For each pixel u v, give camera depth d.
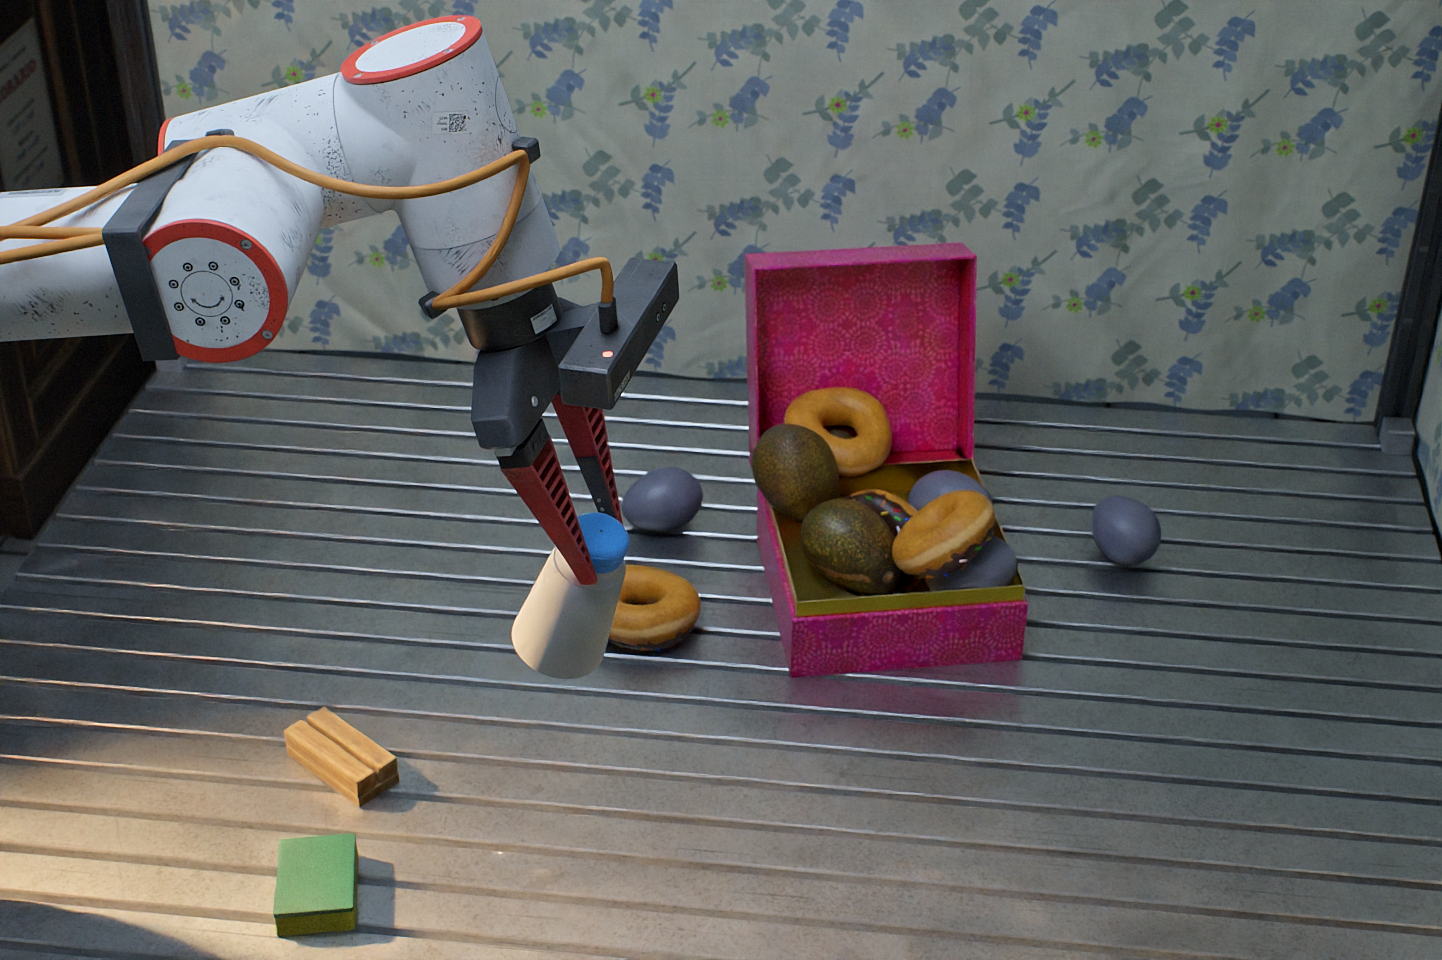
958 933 1.505
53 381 3.193
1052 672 1.756
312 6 1.998
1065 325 2.086
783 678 1.747
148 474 2.006
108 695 1.724
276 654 1.771
